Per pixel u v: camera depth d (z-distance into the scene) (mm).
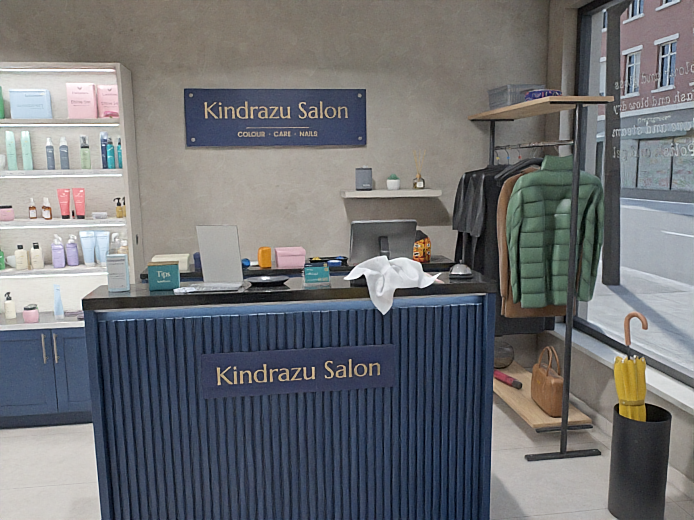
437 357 2183
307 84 3709
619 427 2490
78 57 3507
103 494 2057
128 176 3380
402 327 2147
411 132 3843
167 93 3605
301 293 2030
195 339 2053
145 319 2032
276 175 3768
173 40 3564
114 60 3536
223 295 1995
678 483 2761
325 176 3811
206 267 2121
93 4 3474
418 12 3733
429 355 2177
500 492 2762
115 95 3462
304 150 3768
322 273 2117
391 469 2240
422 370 2183
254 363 2087
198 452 2115
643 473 2443
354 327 2122
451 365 2196
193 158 3684
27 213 3575
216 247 2086
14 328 3372
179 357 2054
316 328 2104
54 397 3467
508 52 3848
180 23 3555
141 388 2066
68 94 3362
